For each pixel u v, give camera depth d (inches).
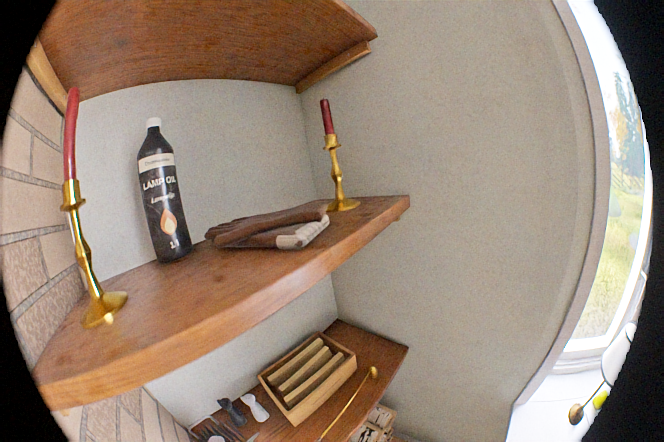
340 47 15.00
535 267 8.72
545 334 7.14
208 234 11.78
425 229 16.33
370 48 14.41
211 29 8.26
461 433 14.12
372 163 18.74
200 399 12.22
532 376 7.23
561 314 5.94
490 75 8.60
